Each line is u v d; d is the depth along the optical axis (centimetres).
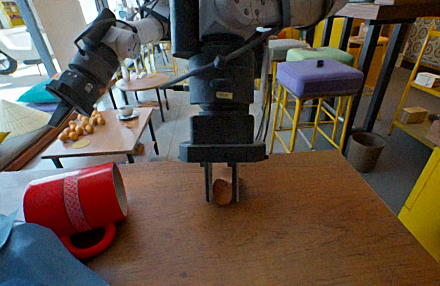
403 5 115.0
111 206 27.4
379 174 163.2
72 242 29.2
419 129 178.6
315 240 28.1
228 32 27.8
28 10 204.9
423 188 45.8
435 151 42.9
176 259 26.7
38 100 178.2
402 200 142.1
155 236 29.5
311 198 34.0
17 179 40.5
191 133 30.2
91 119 150.9
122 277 25.2
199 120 29.7
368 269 24.9
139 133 142.1
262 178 38.2
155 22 70.9
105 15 52.4
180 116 259.0
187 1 25.9
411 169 166.4
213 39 27.8
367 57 141.1
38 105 182.7
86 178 27.6
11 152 124.9
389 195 146.0
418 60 172.1
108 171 28.5
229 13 25.4
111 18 49.2
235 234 29.3
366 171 163.5
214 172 40.0
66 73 49.5
